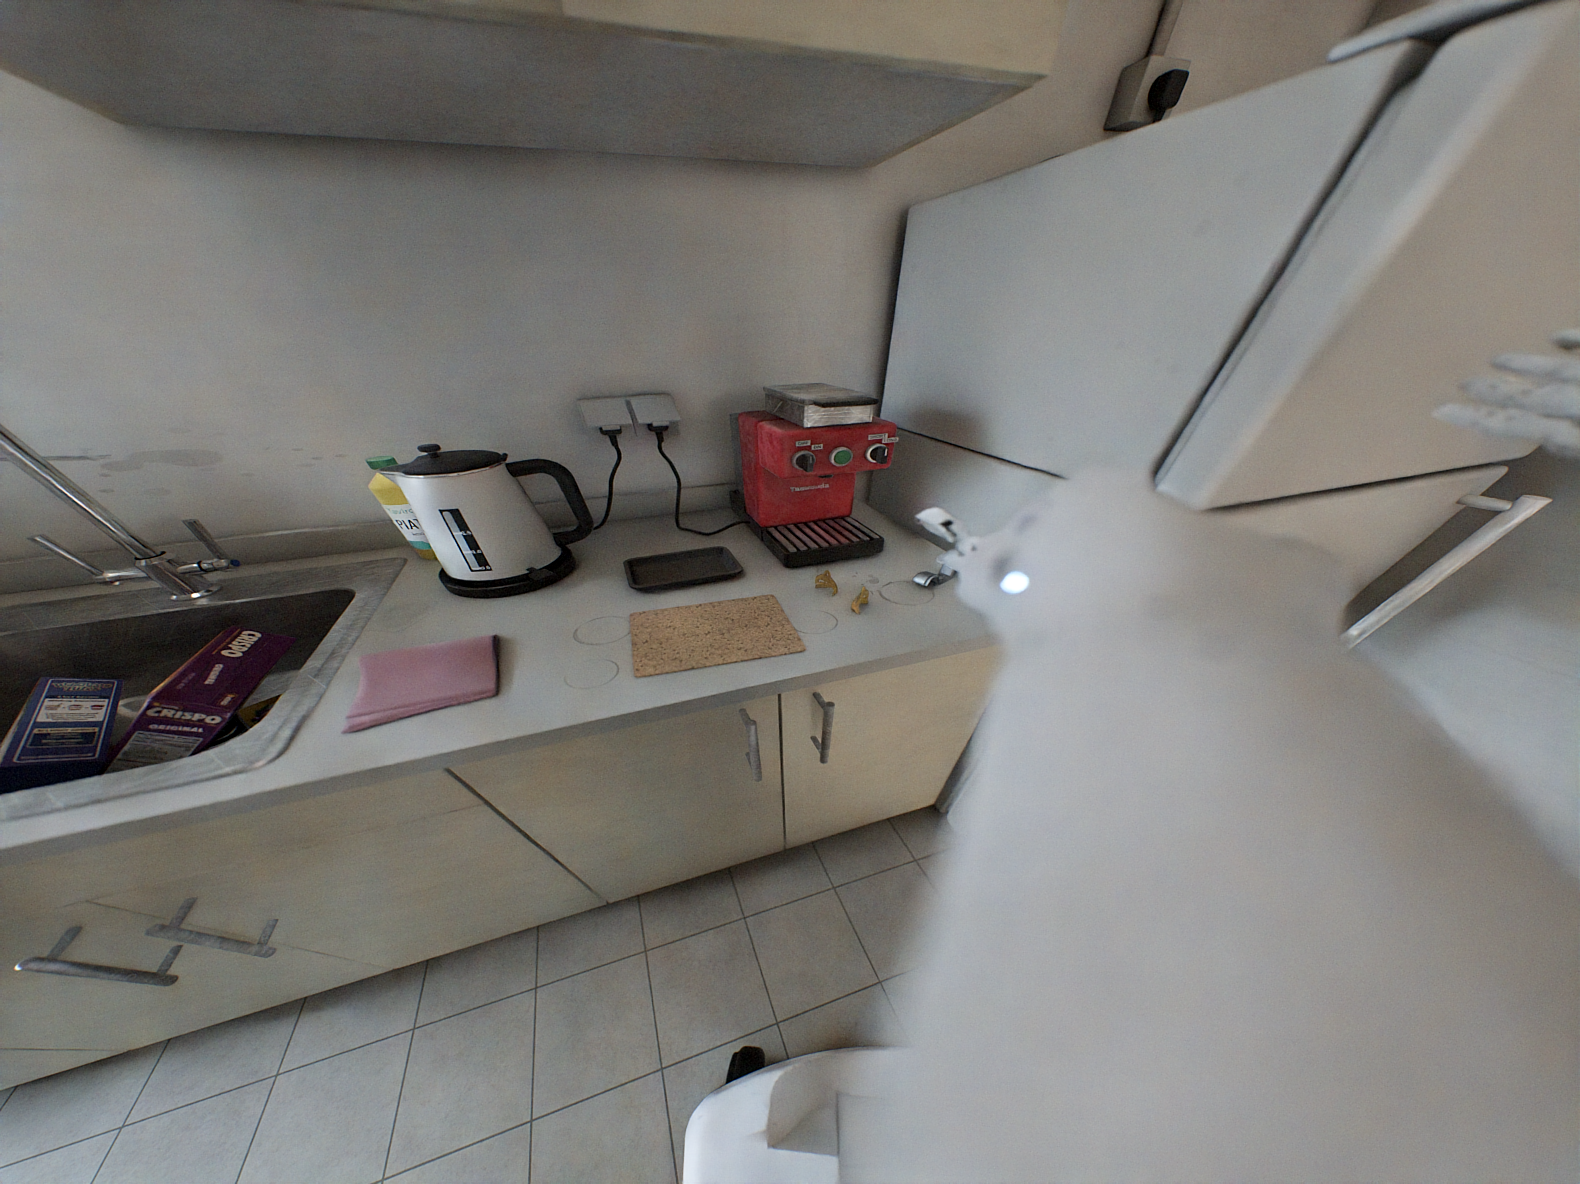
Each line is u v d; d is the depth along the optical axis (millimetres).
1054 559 154
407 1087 779
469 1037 832
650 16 329
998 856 69
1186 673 86
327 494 739
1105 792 69
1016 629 147
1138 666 92
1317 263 335
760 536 776
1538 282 369
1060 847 64
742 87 419
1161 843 58
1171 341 429
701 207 631
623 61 373
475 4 305
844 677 527
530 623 597
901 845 1118
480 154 542
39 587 701
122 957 545
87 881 440
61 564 689
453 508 574
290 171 511
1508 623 747
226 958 617
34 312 527
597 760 548
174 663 690
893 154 602
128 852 429
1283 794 60
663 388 775
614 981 899
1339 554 622
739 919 987
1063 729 85
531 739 442
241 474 688
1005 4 376
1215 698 78
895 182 673
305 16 310
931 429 768
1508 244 332
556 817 612
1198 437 432
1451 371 416
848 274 738
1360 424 431
